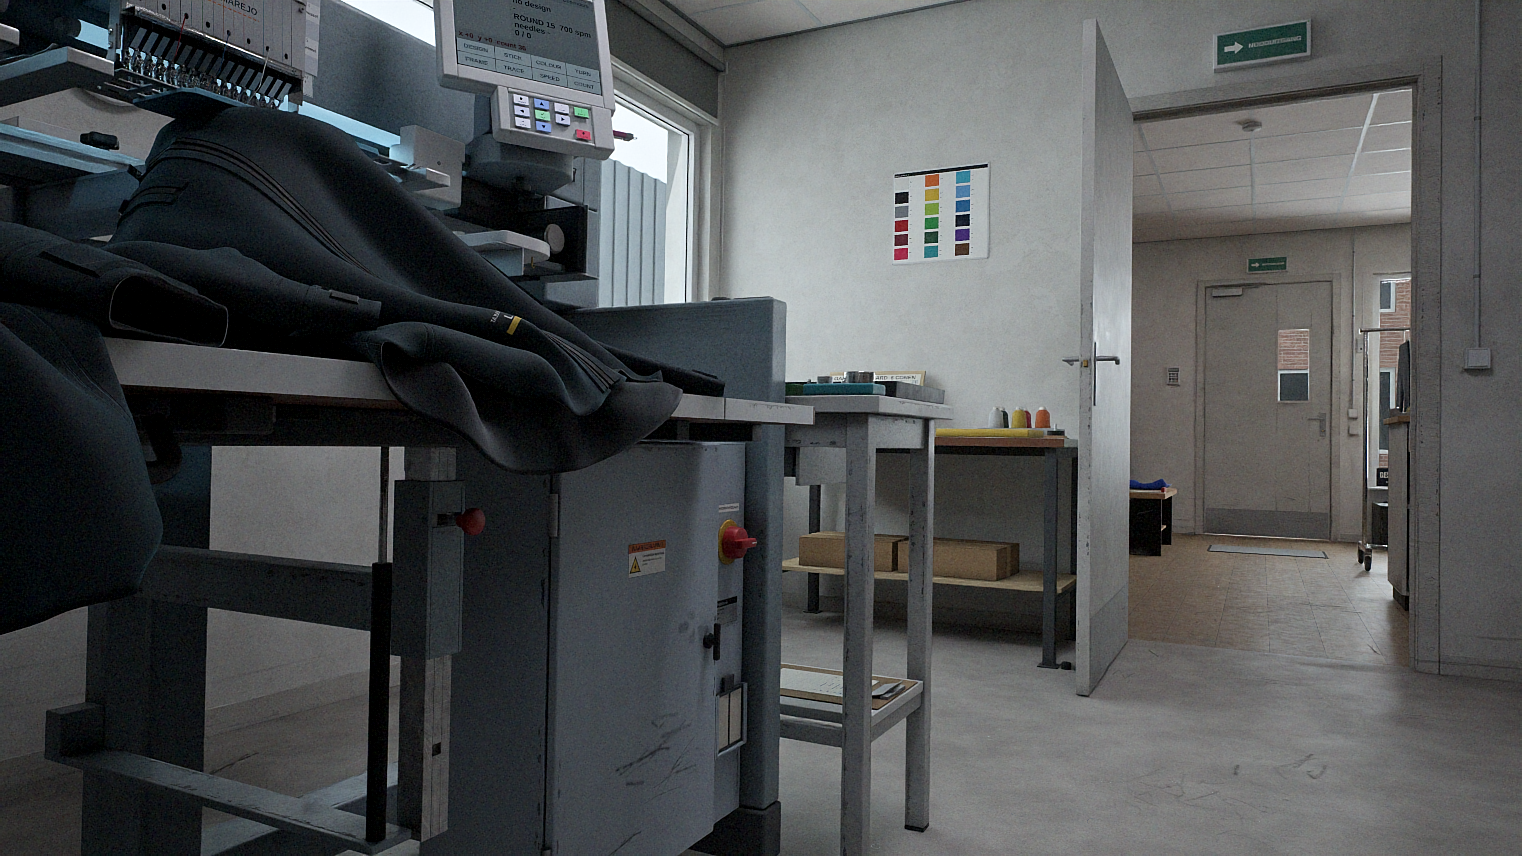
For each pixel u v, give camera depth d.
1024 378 4.093
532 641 1.177
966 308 4.214
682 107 4.479
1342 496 8.377
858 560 1.647
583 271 1.560
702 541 1.462
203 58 0.969
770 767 1.617
